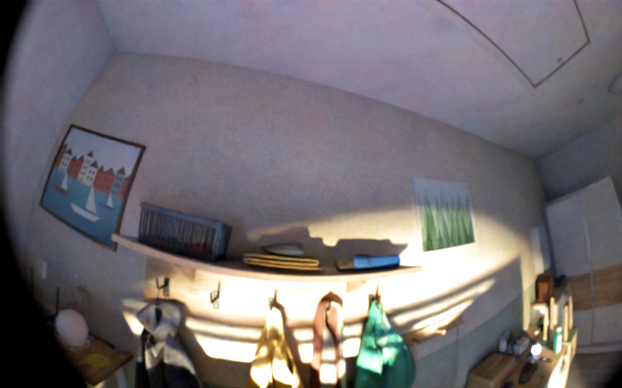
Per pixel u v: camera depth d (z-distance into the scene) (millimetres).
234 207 650
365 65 1002
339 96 1132
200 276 461
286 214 719
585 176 1392
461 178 1225
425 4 666
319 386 357
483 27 719
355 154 980
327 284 620
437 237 915
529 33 670
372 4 697
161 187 548
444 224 973
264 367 327
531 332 704
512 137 1620
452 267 866
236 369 339
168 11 574
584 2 370
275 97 958
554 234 1406
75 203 287
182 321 359
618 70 563
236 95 873
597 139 1264
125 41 609
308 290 585
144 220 352
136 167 511
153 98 669
